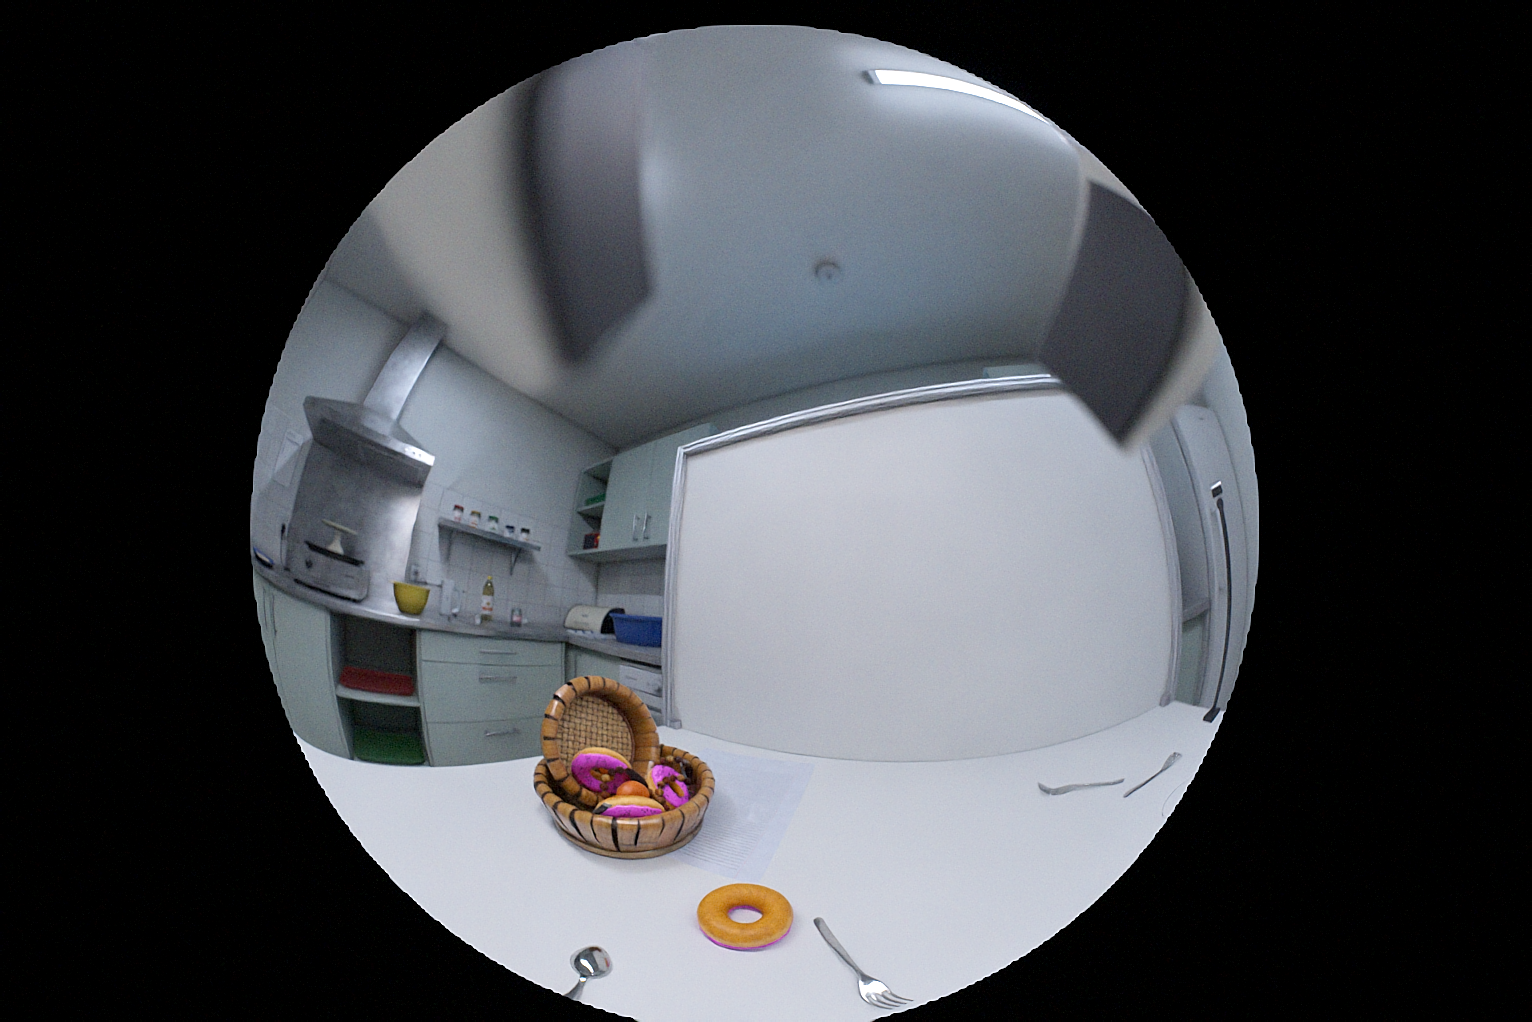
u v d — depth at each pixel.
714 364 1.737
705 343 1.563
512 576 1.650
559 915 0.089
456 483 1.315
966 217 0.625
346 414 0.415
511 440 1.696
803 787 0.483
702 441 1.035
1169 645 0.223
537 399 1.863
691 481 1.050
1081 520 0.465
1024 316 1.006
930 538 0.656
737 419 2.116
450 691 0.777
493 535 1.392
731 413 2.158
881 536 0.715
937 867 0.184
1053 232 0.455
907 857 0.225
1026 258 0.676
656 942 0.095
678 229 0.866
